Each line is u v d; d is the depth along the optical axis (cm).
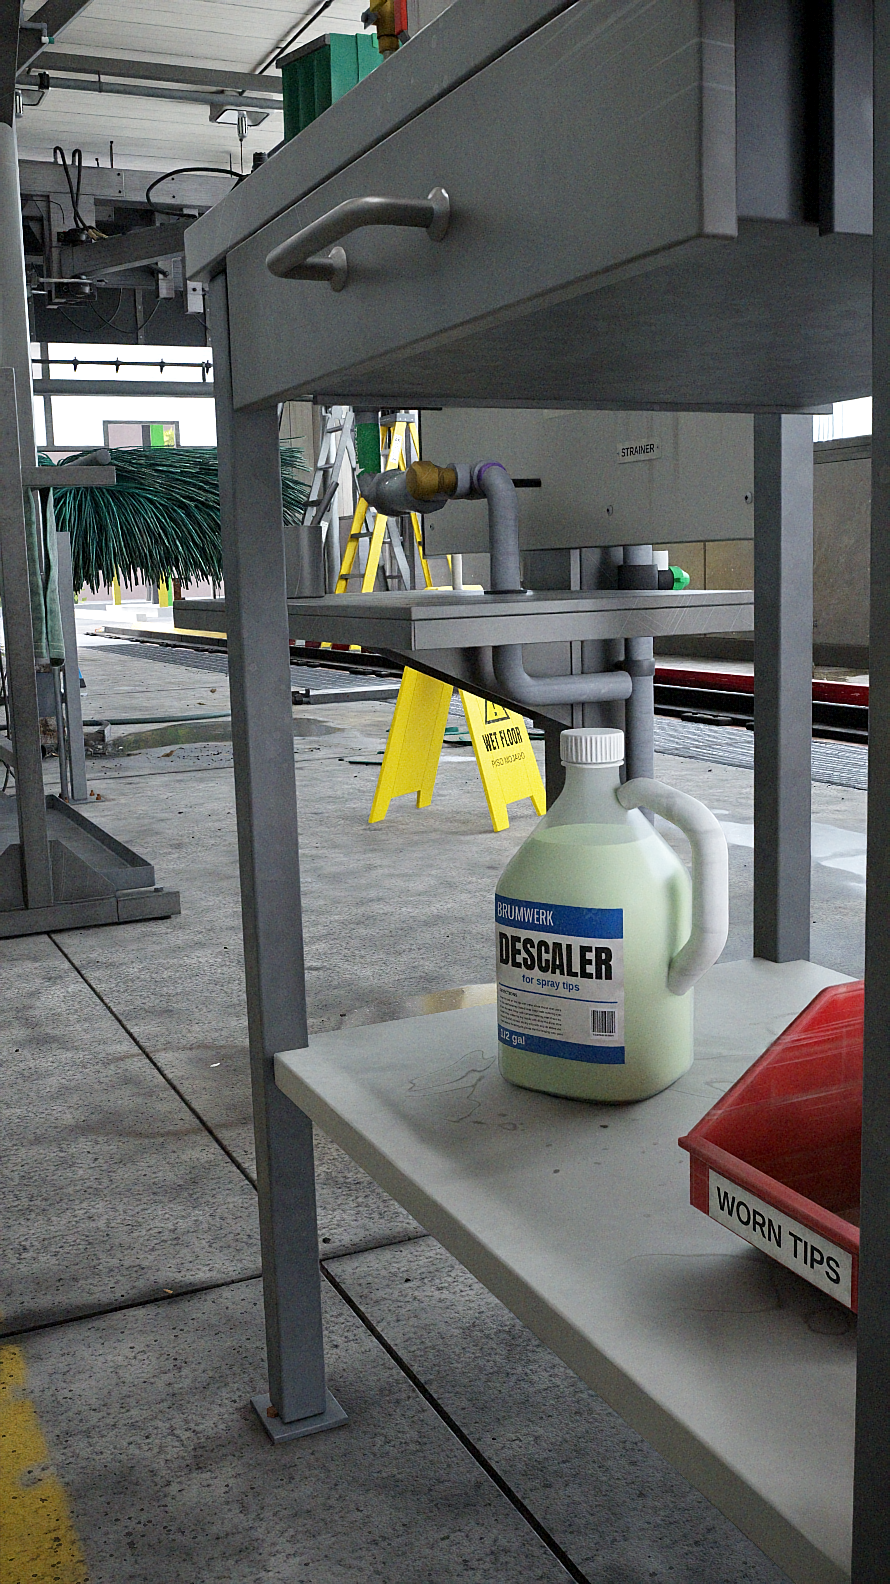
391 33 186.0
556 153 52.6
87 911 265.6
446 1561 93.3
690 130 45.2
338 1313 125.5
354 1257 135.8
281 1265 106.3
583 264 51.7
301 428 1570.5
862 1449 46.0
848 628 823.9
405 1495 100.2
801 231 49.3
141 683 878.6
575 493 165.4
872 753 42.7
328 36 522.8
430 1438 106.8
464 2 58.7
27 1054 197.1
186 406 1509.6
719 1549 93.5
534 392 93.9
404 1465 103.7
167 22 768.4
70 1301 129.0
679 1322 65.2
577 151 51.3
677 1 45.1
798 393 99.0
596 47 49.5
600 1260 71.3
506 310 57.5
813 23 47.5
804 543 118.0
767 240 50.6
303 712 663.6
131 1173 156.6
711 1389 59.8
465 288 60.2
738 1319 65.2
